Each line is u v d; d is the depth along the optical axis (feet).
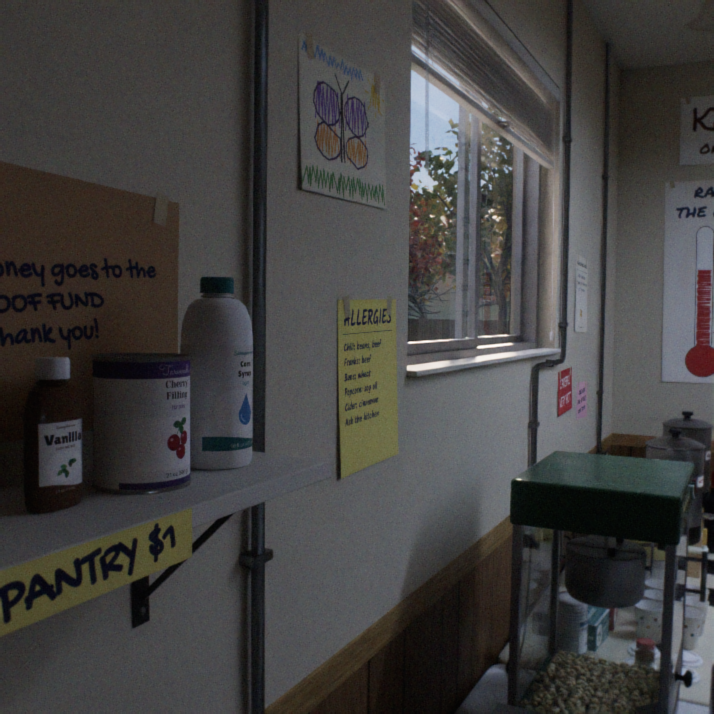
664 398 11.361
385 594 4.507
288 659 3.561
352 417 4.034
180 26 2.748
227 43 2.996
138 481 2.114
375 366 4.267
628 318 11.554
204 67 2.878
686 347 11.181
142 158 2.605
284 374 3.451
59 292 2.304
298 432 3.575
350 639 4.122
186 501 2.048
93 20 2.385
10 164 2.136
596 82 9.818
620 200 11.538
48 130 2.251
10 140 2.135
